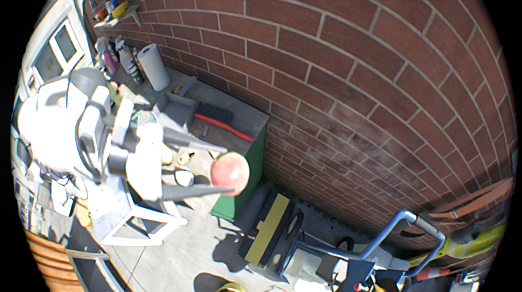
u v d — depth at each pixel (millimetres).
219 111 669
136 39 805
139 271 957
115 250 984
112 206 546
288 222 1323
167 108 694
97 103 99
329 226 1307
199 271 1077
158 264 1041
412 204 553
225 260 1148
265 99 647
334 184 863
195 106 649
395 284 305
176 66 817
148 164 186
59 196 207
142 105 705
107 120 117
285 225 1263
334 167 737
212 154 588
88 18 1022
